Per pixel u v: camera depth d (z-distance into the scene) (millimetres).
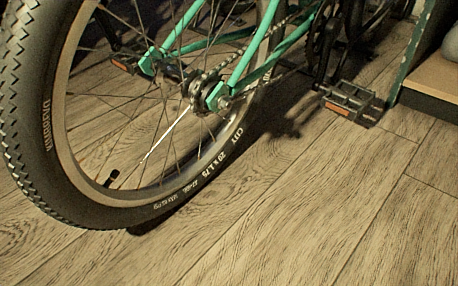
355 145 778
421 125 831
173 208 650
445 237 606
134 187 687
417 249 588
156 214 586
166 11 1332
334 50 1106
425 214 641
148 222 627
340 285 542
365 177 708
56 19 293
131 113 862
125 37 1169
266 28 486
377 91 936
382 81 973
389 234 610
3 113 311
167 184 599
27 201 661
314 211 645
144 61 517
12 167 345
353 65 1037
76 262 569
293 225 623
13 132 318
